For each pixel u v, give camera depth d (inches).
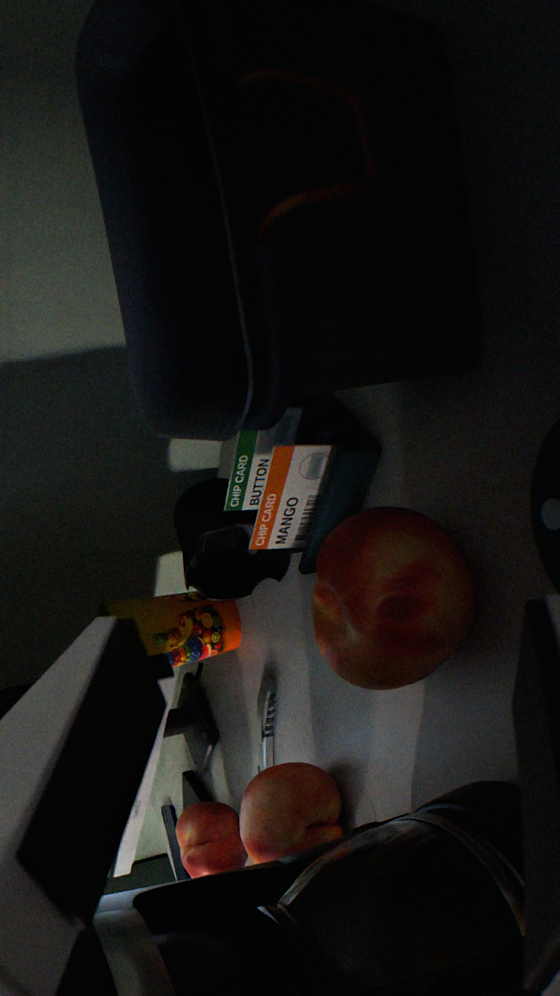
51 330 15.59
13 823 2.13
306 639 18.15
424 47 5.29
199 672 27.95
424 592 9.55
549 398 7.10
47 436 18.84
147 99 8.25
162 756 39.97
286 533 14.91
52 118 10.41
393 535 9.79
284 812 17.35
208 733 28.53
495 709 10.64
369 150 5.15
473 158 6.15
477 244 7.03
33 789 2.20
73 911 2.32
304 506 14.08
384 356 7.89
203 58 5.25
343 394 12.53
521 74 4.55
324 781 17.58
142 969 9.11
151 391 11.54
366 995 8.32
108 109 8.48
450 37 5.12
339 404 12.63
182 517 18.71
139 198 9.41
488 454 8.91
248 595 19.45
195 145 8.69
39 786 2.22
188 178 9.07
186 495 18.75
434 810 11.00
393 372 8.14
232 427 8.45
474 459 9.30
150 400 11.60
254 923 11.13
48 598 25.75
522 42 4.24
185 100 8.23
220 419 9.11
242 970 9.53
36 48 8.89
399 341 7.80
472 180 6.41
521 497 8.49
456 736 12.10
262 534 14.95
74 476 20.47
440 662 10.71
